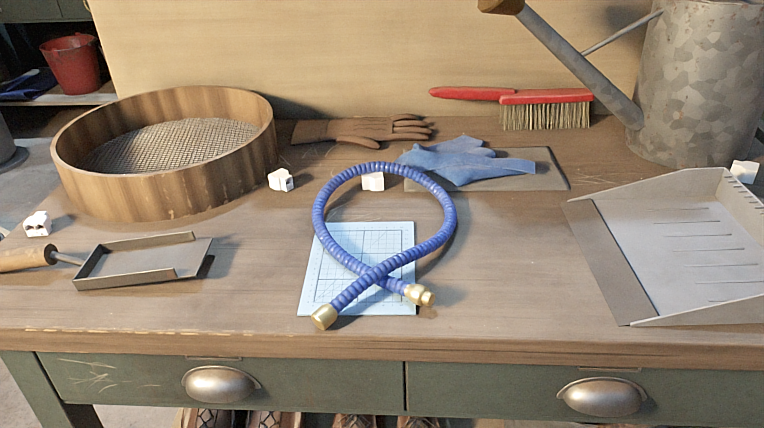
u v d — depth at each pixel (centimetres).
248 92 100.9
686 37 77.2
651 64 83.5
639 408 69.5
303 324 62.5
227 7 98.0
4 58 336.2
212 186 81.6
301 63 102.5
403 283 63.9
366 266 67.3
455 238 74.4
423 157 88.3
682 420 70.1
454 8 95.1
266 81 105.0
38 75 315.6
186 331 62.7
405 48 99.5
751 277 64.8
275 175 85.9
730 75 76.8
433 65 100.8
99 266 72.4
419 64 100.9
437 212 79.6
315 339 61.6
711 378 65.7
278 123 107.3
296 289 67.5
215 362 71.0
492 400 70.9
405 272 68.6
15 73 323.7
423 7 95.4
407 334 60.5
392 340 60.7
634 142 90.4
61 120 320.0
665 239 71.3
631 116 86.4
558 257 70.0
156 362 71.9
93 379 74.8
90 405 85.4
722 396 67.2
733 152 83.7
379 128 99.3
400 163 91.3
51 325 64.4
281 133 103.6
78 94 289.2
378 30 98.1
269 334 61.8
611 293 64.0
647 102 85.8
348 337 61.0
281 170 87.2
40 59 334.8
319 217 76.5
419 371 69.0
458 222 77.4
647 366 59.9
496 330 60.4
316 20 98.0
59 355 72.6
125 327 63.5
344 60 101.6
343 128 100.6
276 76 104.3
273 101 107.1
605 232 72.7
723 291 63.1
